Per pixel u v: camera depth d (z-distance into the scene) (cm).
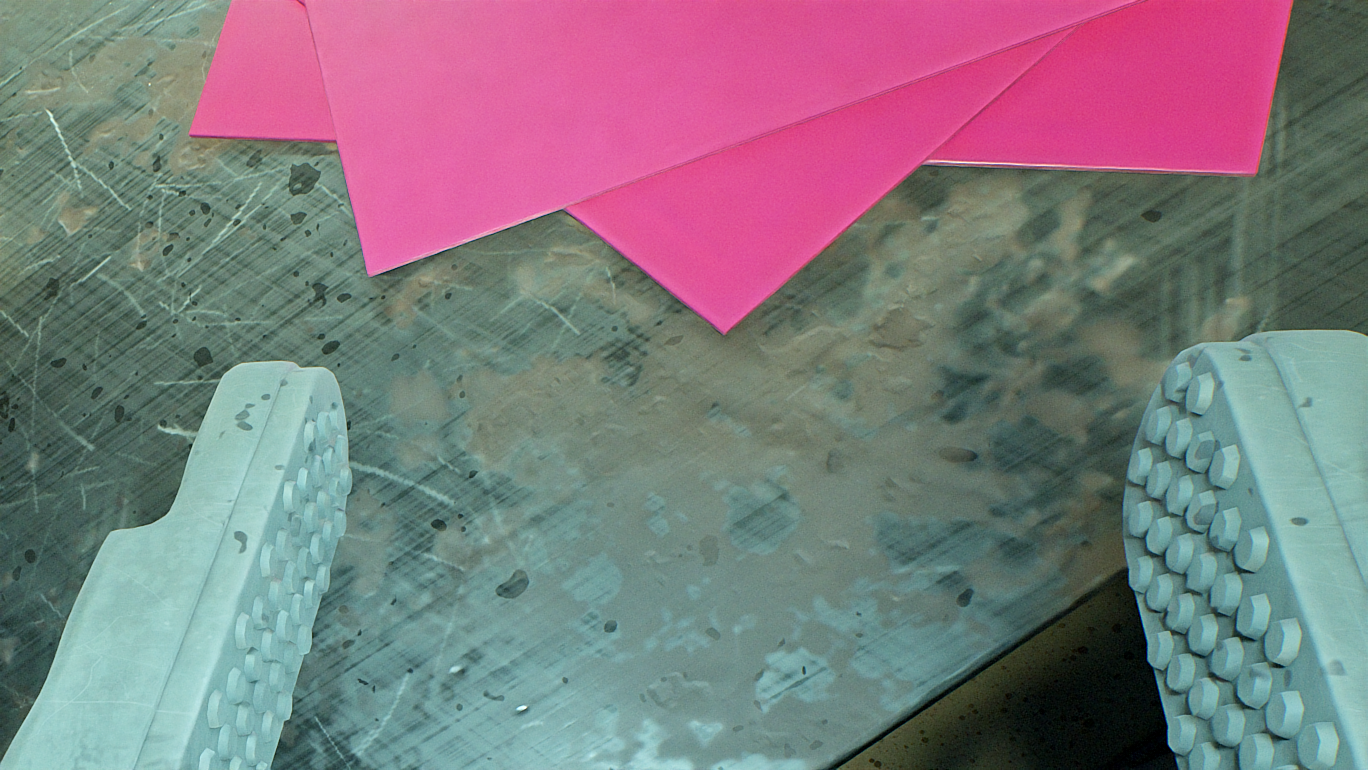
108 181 24.5
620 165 20.1
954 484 17.6
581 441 19.8
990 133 18.3
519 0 21.5
